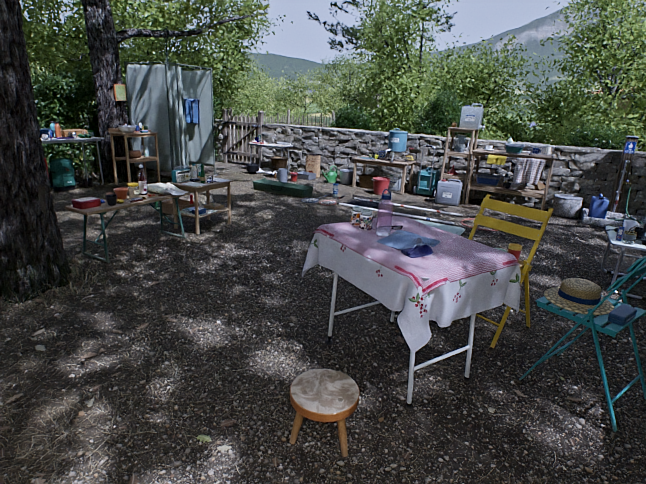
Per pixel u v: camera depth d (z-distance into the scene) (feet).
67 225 14.223
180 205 15.909
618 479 5.286
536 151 18.723
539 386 7.014
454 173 20.954
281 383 6.785
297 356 7.492
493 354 7.879
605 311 6.386
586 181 19.541
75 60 26.220
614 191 18.659
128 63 21.959
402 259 5.887
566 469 5.383
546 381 7.160
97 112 21.097
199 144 25.105
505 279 6.171
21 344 7.473
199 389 6.547
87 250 12.110
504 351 7.996
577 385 7.099
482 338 8.422
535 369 7.453
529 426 6.103
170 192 12.759
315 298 9.817
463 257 6.130
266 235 14.294
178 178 13.899
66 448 5.320
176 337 7.922
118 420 5.830
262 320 8.716
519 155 18.787
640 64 28.778
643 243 10.429
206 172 26.089
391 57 29.731
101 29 19.581
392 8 30.873
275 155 27.996
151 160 21.371
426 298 5.378
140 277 10.495
